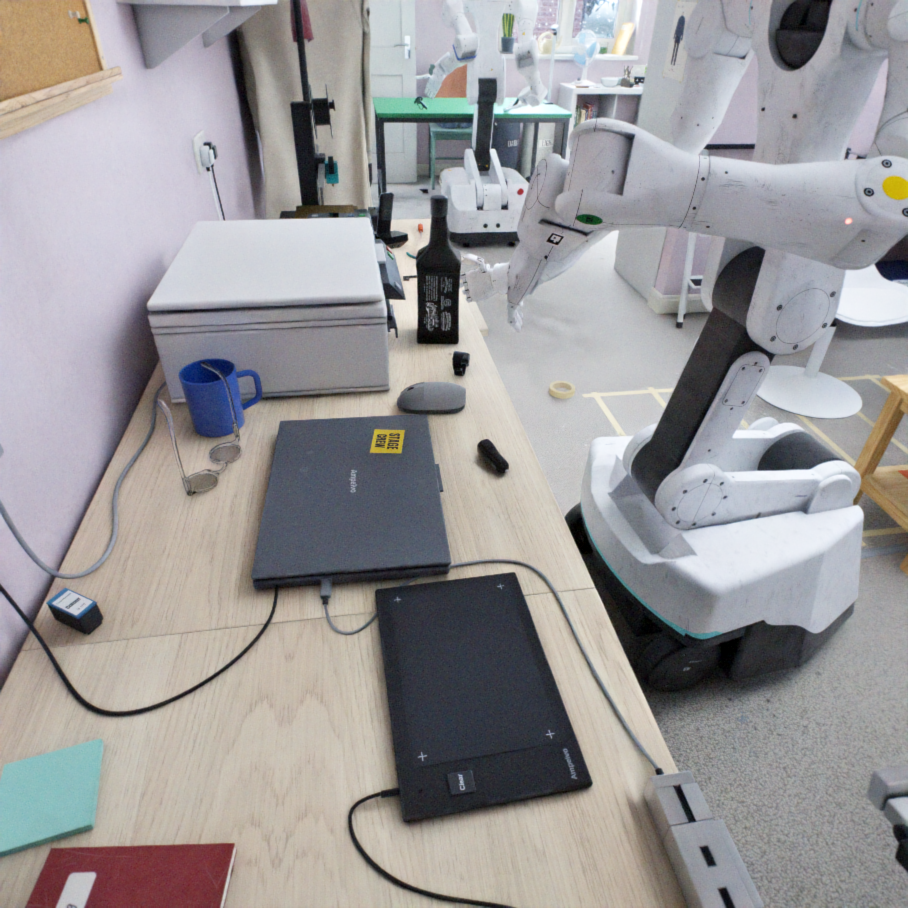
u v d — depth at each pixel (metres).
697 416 1.251
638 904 0.473
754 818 1.229
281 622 0.681
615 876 0.488
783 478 1.354
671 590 1.287
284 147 2.499
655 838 0.511
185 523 0.805
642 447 1.397
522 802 0.532
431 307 1.193
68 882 0.467
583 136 0.688
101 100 1.027
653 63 3.134
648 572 1.328
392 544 0.745
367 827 0.513
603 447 1.592
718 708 1.420
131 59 1.194
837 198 0.652
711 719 1.398
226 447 0.943
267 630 0.671
